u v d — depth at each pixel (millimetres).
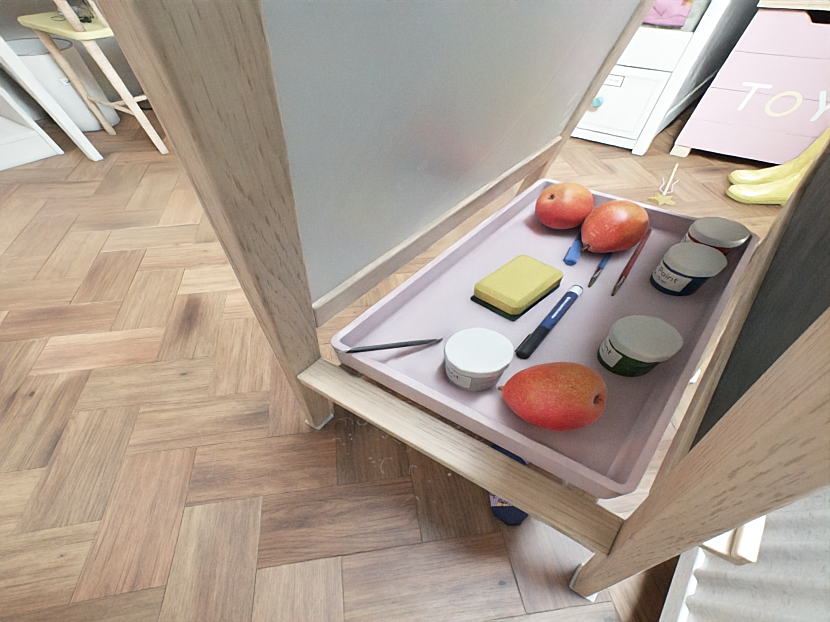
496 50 255
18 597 561
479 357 349
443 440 361
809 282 171
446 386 391
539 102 386
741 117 1251
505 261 518
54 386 787
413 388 352
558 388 314
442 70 226
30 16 1264
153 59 114
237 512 627
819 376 82
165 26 108
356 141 214
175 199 1251
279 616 540
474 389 379
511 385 348
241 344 856
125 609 549
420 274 451
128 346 854
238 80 133
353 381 404
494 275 451
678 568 467
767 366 161
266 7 129
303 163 195
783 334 164
